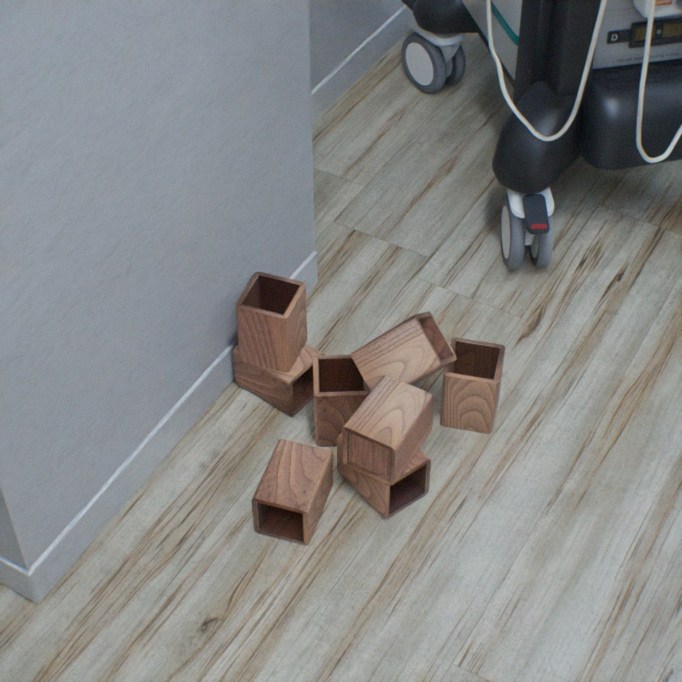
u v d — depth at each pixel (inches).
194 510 71.32
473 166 93.08
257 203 73.13
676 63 81.28
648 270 85.25
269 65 68.42
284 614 66.55
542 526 70.50
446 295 83.50
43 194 54.98
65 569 68.05
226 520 70.84
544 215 80.10
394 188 91.26
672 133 80.10
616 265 85.59
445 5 92.36
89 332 62.36
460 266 85.47
